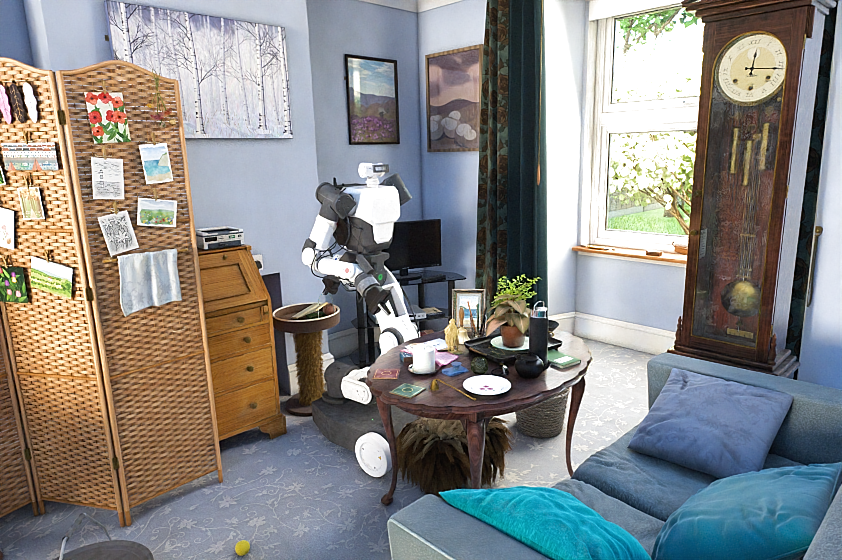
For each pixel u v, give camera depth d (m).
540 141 3.508
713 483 1.472
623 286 4.156
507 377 2.099
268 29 3.054
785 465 1.801
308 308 3.271
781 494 1.229
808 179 2.553
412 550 1.226
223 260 2.807
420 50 4.270
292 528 2.251
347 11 3.798
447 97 4.129
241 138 3.034
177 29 2.733
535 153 3.658
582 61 4.083
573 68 4.061
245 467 2.700
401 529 1.247
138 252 2.188
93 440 2.234
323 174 3.842
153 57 2.675
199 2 2.821
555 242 4.281
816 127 2.510
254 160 3.139
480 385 2.019
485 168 3.889
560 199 4.227
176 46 2.740
